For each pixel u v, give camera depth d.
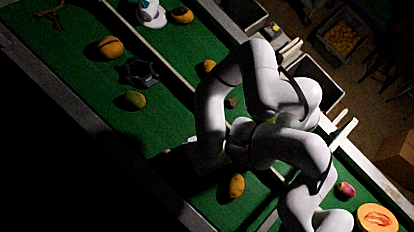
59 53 0.740
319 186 0.443
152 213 1.442
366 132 2.088
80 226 1.321
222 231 0.754
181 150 0.778
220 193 0.781
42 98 1.416
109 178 1.420
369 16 2.269
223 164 0.802
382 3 2.202
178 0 0.909
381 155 1.958
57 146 1.381
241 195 0.800
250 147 0.505
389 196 0.920
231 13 1.084
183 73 0.844
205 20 0.932
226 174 0.802
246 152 0.510
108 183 1.412
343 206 0.905
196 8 0.915
